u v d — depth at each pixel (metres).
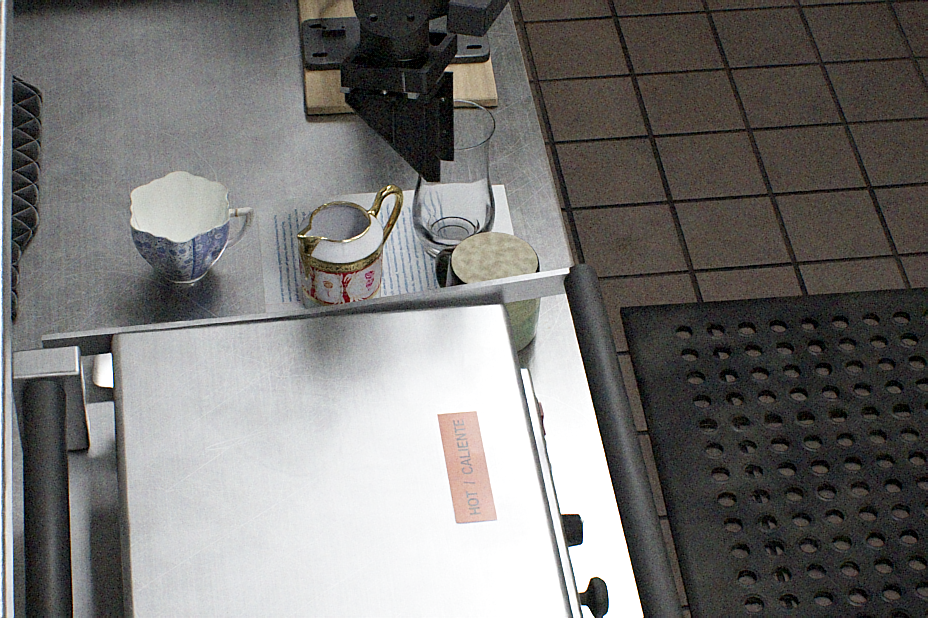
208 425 1.814
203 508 1.754
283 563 1.719
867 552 3.175
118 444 1.801
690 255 3.603
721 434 3.325
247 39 2.502
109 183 2.334
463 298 1.921
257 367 1.859
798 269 3.592
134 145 2.376
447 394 1.843
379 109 1.972
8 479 1.278
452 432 1.813
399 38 1.936
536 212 2.316
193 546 1.728
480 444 1.805
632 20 4.019
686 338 3.459
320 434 1.810
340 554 1.726
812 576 3.158
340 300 2.173
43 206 2.309
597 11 4.034
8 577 1.224
